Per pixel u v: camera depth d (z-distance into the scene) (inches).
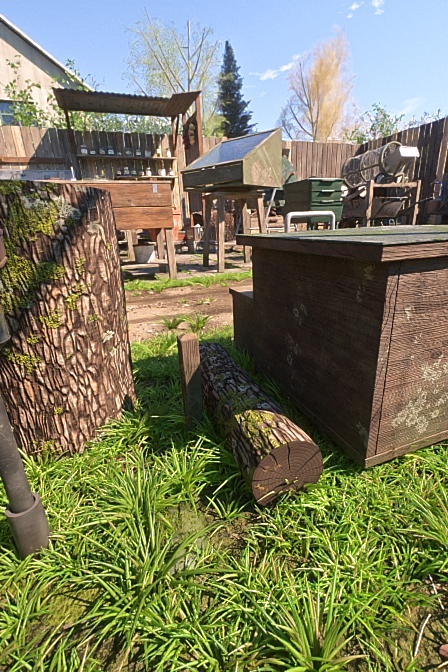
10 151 197.10
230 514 17.05
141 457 21.51
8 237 16.60
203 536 15.99
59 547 15.15
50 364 19.35
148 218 83.20
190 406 22.48
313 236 20.02
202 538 15.87
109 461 21.85
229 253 162.16
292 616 12.63
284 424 17.86
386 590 12.82
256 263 27.43
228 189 99.40
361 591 13.20
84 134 207.99
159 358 36.41
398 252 13.99
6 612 13.42
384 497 17.36
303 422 24.12
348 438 19.36
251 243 25.47
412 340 16.70
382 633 12.25
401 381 17.35
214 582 13.46
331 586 13.14
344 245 15.71
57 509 17.37
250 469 16.78
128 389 25.42
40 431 20.29
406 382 17.53
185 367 21.46
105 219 20.97
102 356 22.10
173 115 214.65
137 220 82.39
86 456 21.33
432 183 204.77
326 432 21.47
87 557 14.95
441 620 12.57
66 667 11.34
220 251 99.72
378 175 160.80
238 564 14.62
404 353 16.77
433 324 16.93
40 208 16.97
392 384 17.15
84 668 11.59
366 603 11.73
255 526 16.75
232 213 224.07
